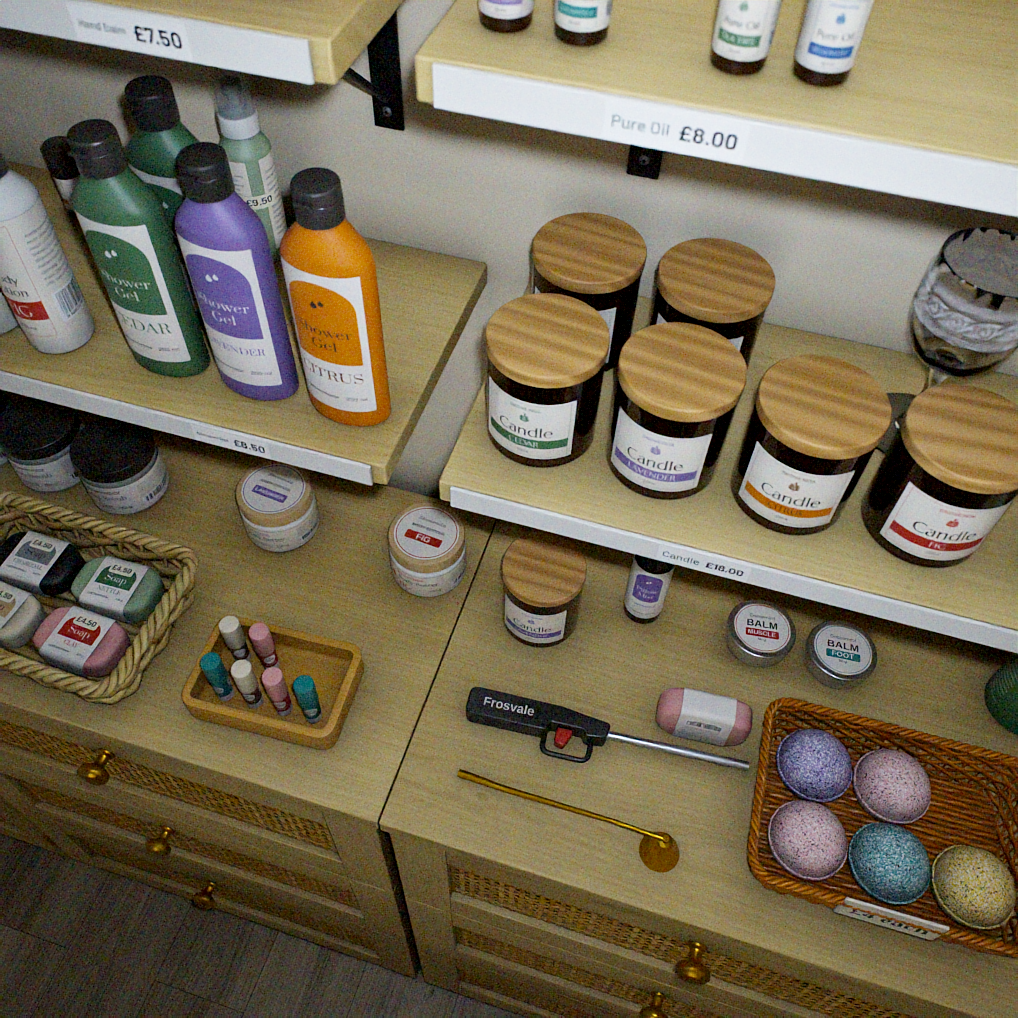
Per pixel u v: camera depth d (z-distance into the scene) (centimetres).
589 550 101.9
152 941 150.7
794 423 56.5
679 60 41.4
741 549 62.0
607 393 70.6
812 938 78.3
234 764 86.4
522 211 74.7
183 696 86.6
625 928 90.2
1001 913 74.5
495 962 116.0
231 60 43.8
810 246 69.5
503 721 87.5
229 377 68.4
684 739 88.8
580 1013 128.7
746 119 38.8
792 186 66.3
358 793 85.0
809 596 62.0
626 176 69.6
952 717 90.8
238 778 85.7
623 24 43.4
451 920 105.5
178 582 90.9
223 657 92.1
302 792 84.9
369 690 91.2
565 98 40.3
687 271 65.1
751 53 39.7
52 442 100.0
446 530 95.5
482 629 95.6
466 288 77.6
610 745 88.3
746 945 78.7
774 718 86.0
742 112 38.9
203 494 105.5
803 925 78.9
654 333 61.2
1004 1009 75.3
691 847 82.6
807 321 74.6
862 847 77.5
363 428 67.9
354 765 86.6
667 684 92.3
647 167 68.1
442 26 42.9
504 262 79.2
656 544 62.6
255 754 87.0
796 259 70.7
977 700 91.9
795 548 62.2
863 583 60.6
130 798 106.6
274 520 96.3
